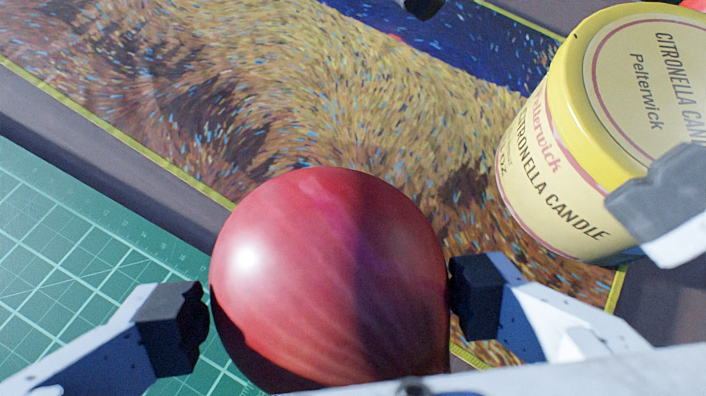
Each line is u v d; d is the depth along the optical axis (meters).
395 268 0.083
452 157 0.224
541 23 0.283
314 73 0.243
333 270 0.080
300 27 0.258
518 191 0.195
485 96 0.244
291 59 0.246
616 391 0.051
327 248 0.082
